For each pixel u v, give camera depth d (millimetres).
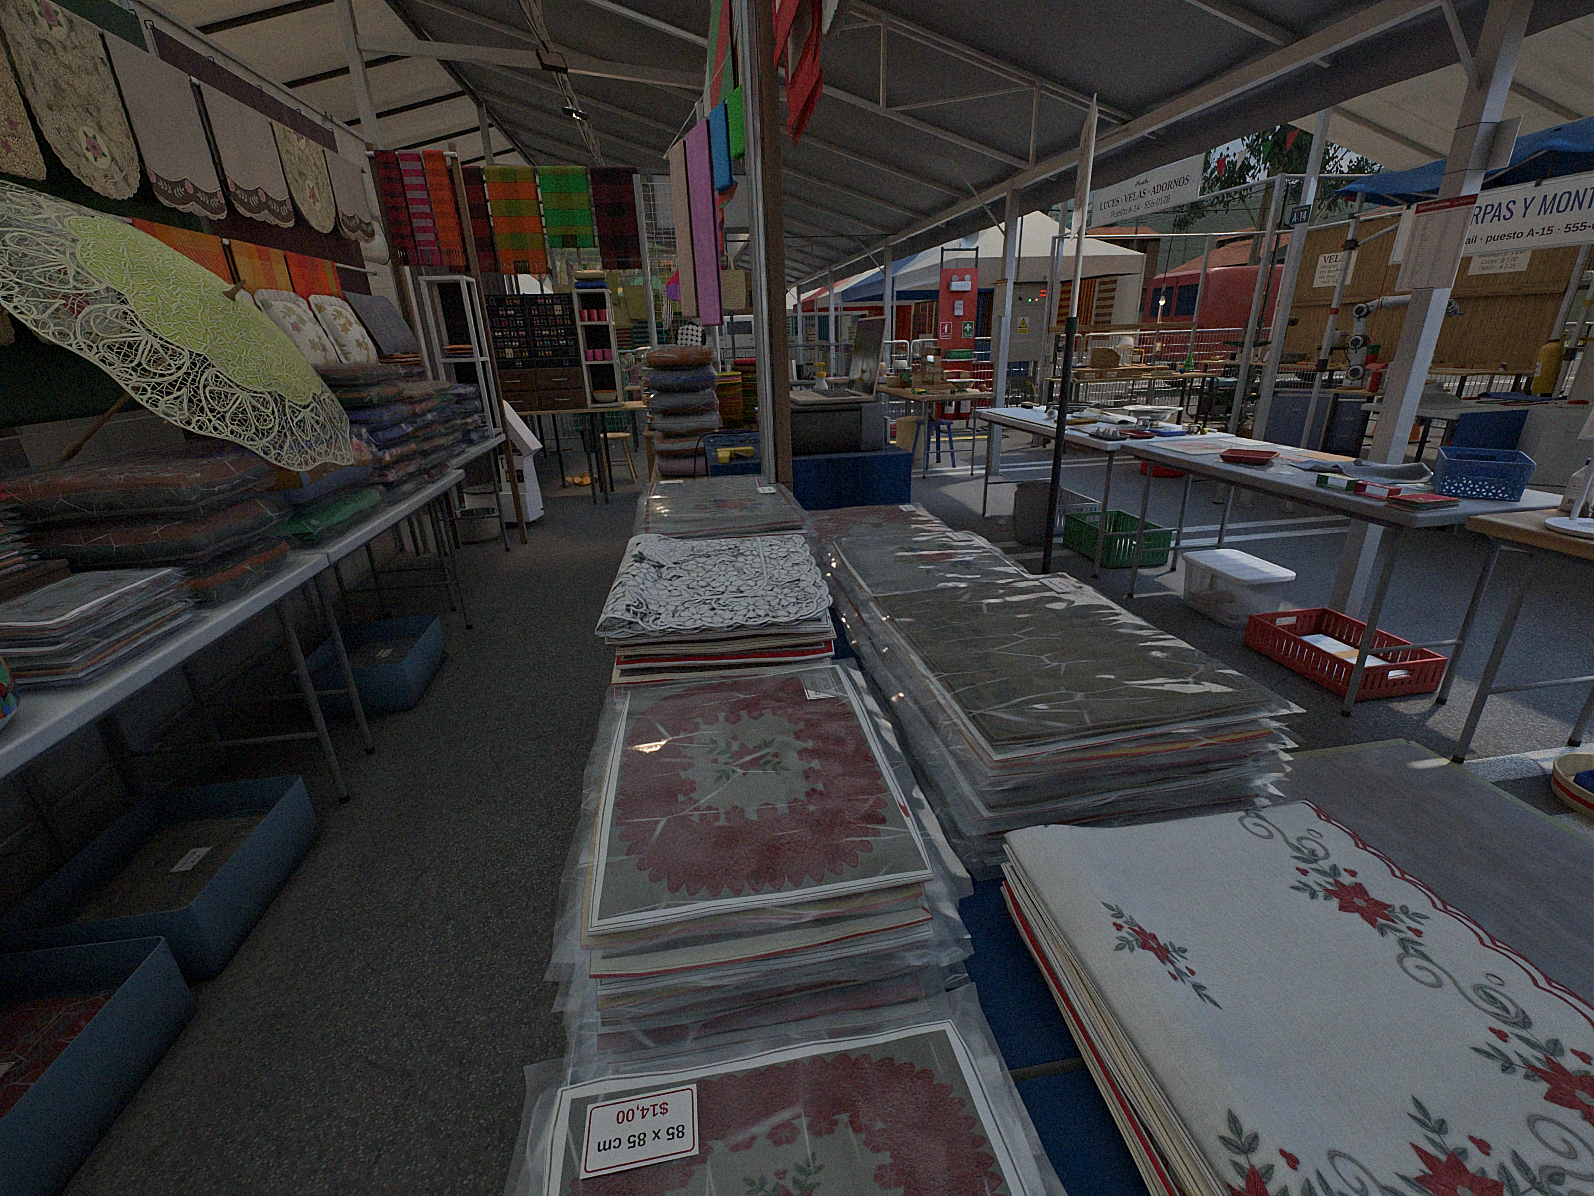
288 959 1539
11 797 1935
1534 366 5209
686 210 2162
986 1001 582
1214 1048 426
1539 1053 439
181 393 1555
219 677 2797
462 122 8193
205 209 2445
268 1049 1342
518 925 1608
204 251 2503
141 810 1780
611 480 6130
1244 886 575
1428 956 507
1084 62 3645
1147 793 723
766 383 1756
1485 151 2334
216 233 2651
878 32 3923
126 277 1573
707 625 819
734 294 5253
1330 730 2257
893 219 7927
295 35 5503
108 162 2040
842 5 1069
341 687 2494
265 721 2532
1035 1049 542
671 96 5911
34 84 1821
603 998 486
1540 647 2763
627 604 894
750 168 1585
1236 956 513
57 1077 1128
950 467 6731
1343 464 2578
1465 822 1827
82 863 1604
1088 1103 503
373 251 4334
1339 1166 380
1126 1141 459
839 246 10450
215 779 2197
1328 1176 367
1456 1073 429
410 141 8332
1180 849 618
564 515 5382
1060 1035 552
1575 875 1644
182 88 2384
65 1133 1134
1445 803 1900
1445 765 2059
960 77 4166
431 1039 1350
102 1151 1179
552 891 1704
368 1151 1166
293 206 3212
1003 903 680
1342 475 2453
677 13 4379
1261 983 491
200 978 1490
